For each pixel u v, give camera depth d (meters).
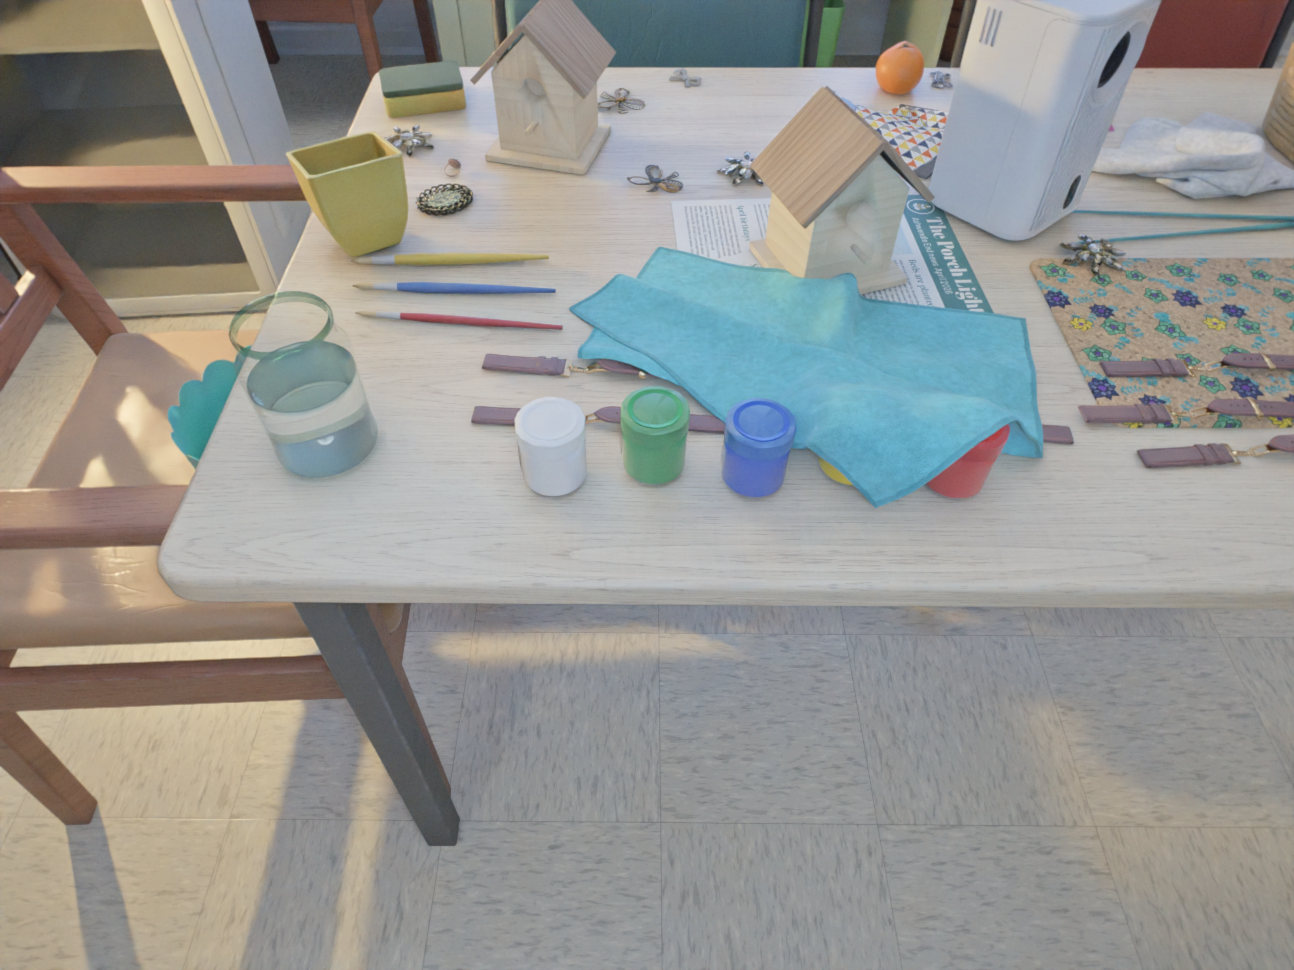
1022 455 0.666
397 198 0.800
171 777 1.260
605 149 0.975
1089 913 1.137
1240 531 0.621
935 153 0.950
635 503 0.639
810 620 1.429
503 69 0.889
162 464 1.039
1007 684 1.353
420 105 1.019
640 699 1.338
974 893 1.154
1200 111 1.029
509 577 0.597
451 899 1.151
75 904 1.148
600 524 0.627
